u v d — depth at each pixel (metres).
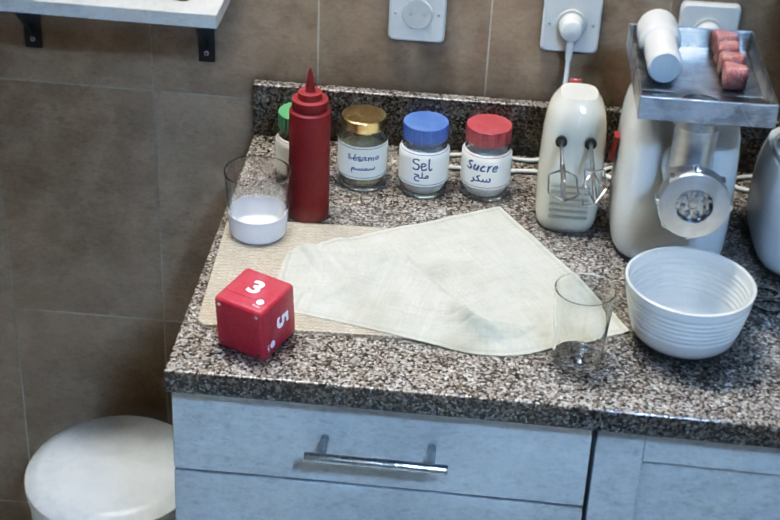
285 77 2.090
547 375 1.622
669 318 1.597
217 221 2.221
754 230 1.857
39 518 2.166
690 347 1.615
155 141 2.162
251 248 1.830
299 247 1.808
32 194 2.228
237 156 2.162
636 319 1.645
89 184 2.210
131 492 2.165
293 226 1.883
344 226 1.888
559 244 1.876
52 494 2.162
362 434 1.655
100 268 2.284
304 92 1.824
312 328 1.679
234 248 1.828
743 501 1.660
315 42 2.059
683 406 1.584
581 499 1.671
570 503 1.676
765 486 1.646
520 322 1.697
